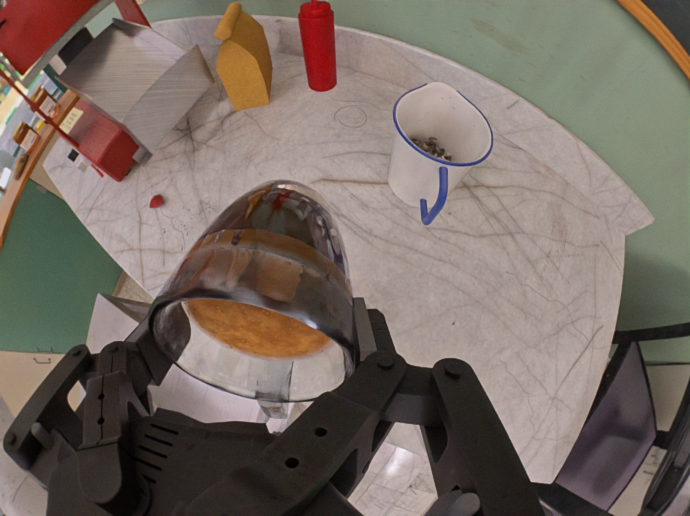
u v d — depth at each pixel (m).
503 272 0.362
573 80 0.238
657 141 0.183
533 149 0.399
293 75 0.458
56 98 1.675
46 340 0.661
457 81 0.370
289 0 0.344
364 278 0.361
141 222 0.384
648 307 0.474
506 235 0.376
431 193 0.331
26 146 0.383
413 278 0.361
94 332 0.398
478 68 0.335
